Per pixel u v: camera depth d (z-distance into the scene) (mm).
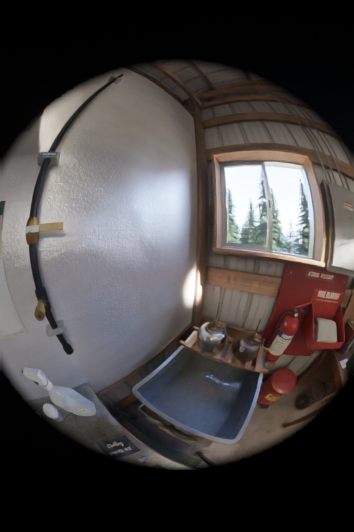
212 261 895
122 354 368
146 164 343
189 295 780
